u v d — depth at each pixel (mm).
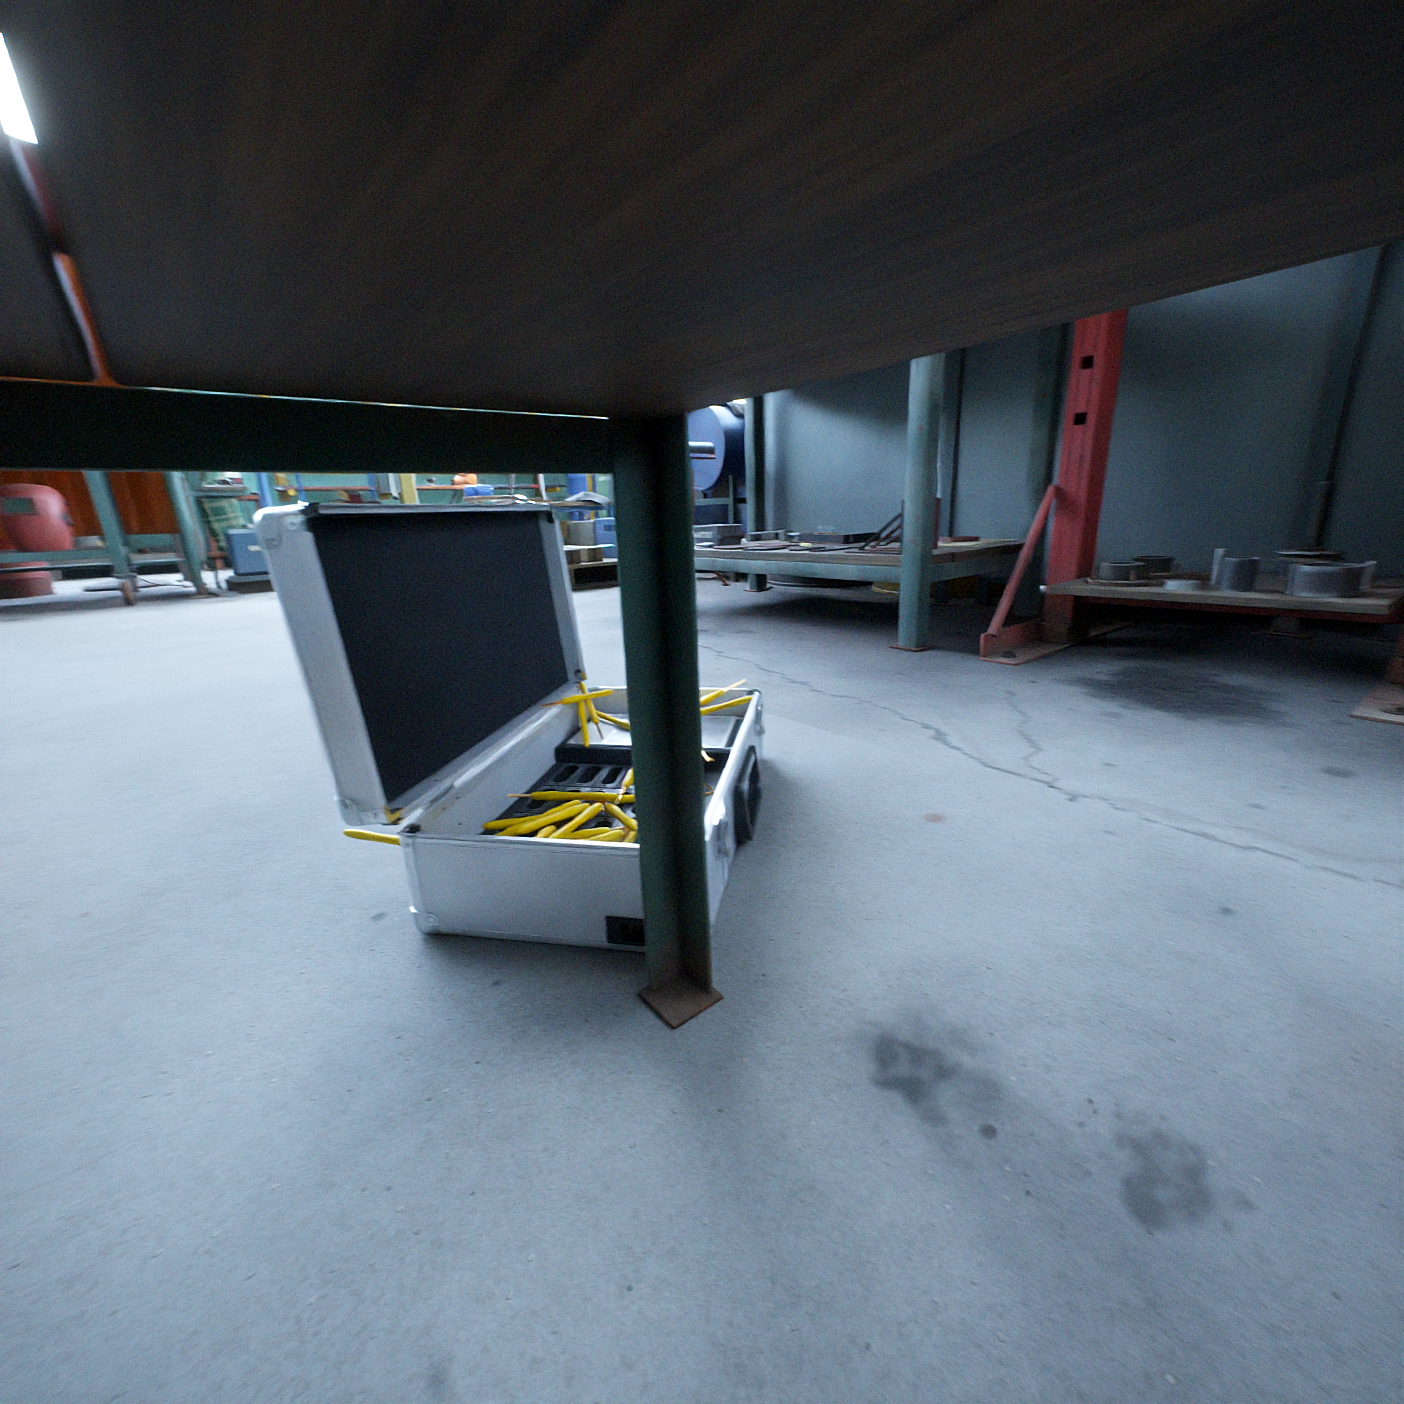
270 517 479
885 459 2274
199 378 239
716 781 758
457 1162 367
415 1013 478
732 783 654
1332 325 1394
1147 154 109
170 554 5408
